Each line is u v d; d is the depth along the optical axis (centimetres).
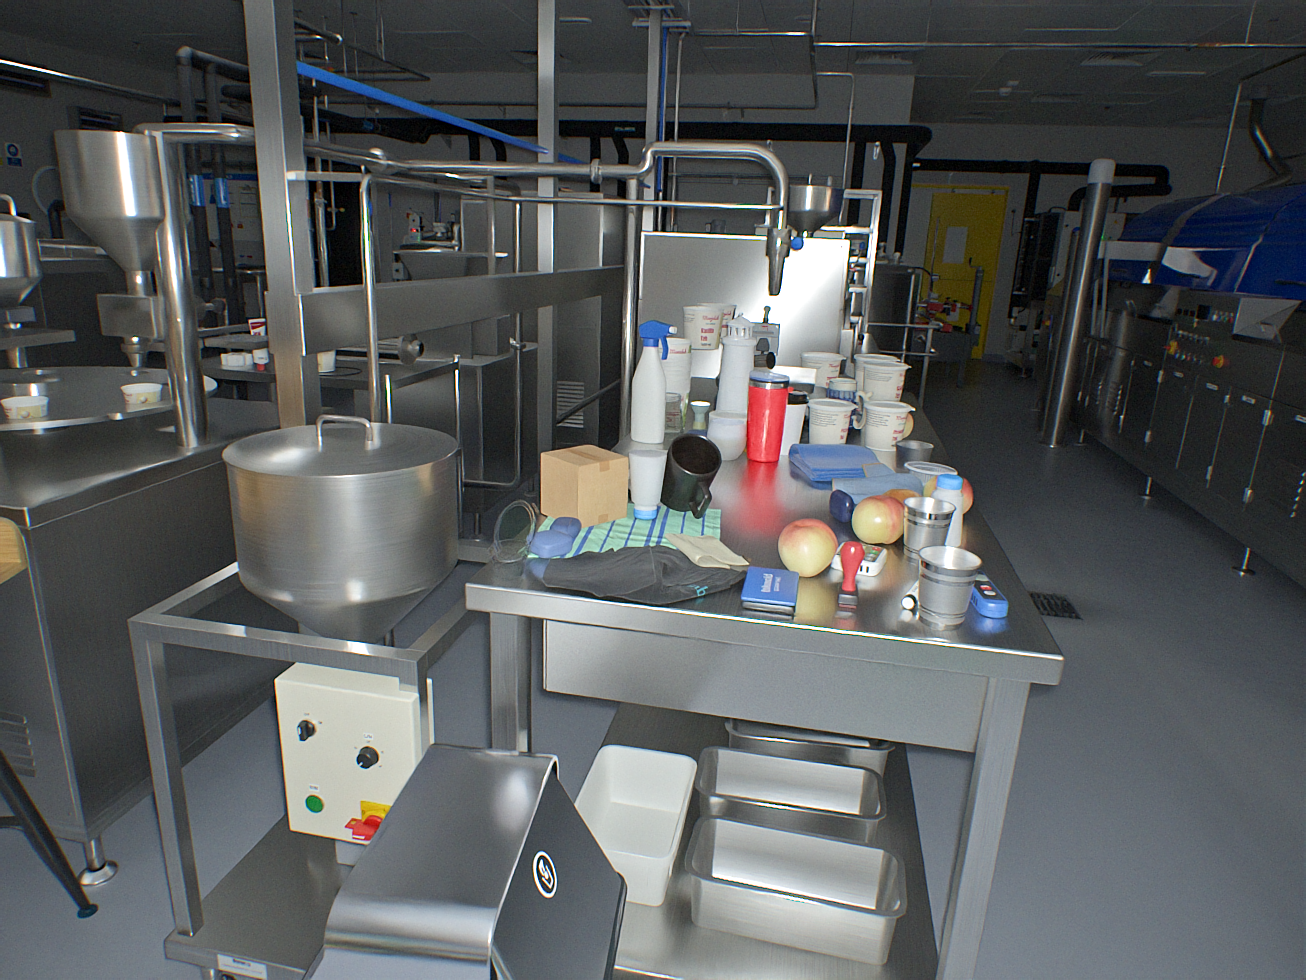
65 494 150.8
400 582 128.0
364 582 124.7
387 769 119.0
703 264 287.6
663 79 475.9
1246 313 388.2
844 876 144.4
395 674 116.6
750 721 188.8
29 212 756.5
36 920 161.4
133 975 150.6
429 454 130.9
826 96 769.1
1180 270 525.7
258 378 275.1
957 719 109.2
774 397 172.6
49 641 150.2
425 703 119.3
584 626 116.5
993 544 132.9
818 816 152.3
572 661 118.5
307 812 124.3
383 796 120.5
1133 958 163.6
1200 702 260.8
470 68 802.8
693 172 801.2
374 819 119.7
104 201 165.2
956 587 99.1
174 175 171.6
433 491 129.9
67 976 149.8
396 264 712.1
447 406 354.7
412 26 647.0
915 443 180.1
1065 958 163.0
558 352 459.8
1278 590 354.4
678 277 290.5
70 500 151.7
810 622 102.5
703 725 198.0
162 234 172.8
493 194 212.0
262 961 136.2
